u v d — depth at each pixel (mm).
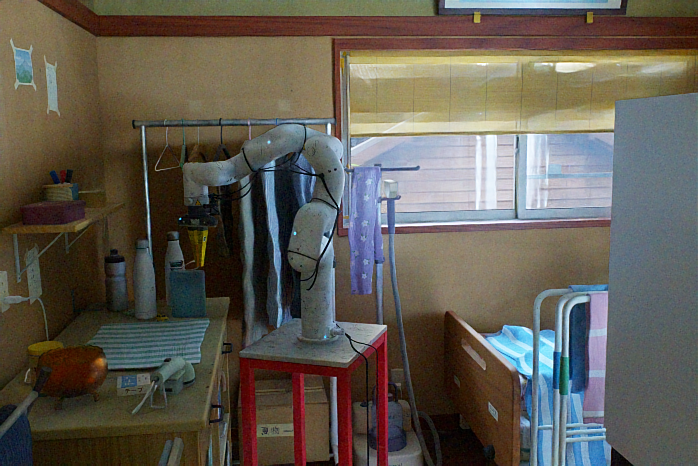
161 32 2889
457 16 3026
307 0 2962
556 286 3277
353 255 2783
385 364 2226
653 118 1373
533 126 3187
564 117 3195
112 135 2943
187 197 2148
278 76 2991
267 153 2036
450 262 3198
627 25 3122
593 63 3163
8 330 1804
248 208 2558
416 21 3008
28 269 1966
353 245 2778
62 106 2365
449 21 3025
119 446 1454
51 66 2252
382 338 2190
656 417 1400
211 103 2973
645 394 1437
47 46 2220
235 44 2952
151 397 1525
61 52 2375
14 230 1777
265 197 2515
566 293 1998
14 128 1898
